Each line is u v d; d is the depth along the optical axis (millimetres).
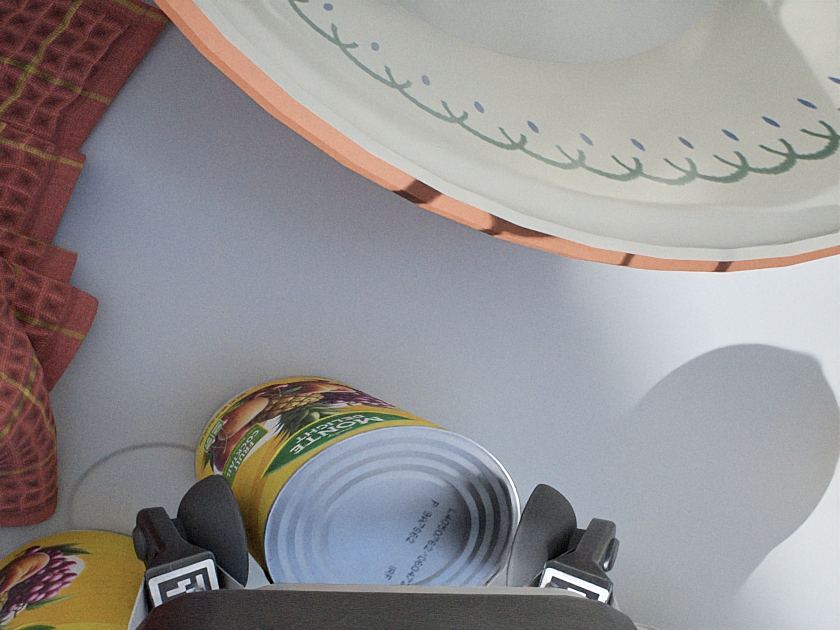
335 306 357
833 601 517
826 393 465
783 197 305
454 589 109
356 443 269
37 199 295
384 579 287
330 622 92
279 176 333
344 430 275
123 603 281
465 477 286
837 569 510
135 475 349
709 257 283
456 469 284
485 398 394
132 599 286
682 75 347
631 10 349
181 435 351
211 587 248
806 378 457
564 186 274
